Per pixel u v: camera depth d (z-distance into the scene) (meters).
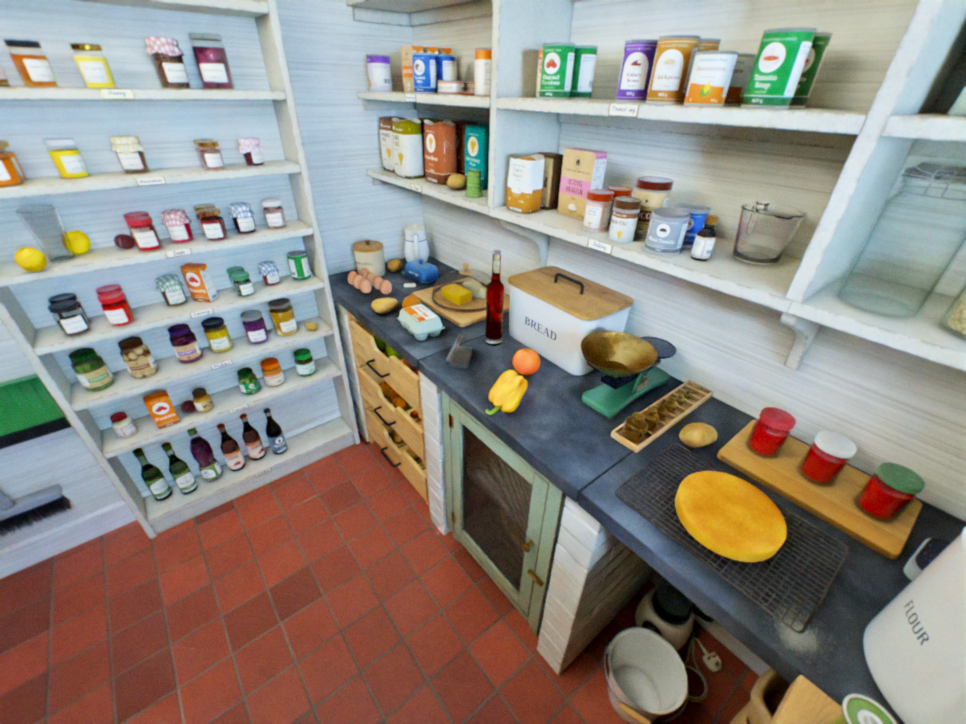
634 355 1.110
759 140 0.907
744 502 0.828
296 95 1.544
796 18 0.813
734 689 1.366
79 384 1.496
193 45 1.319
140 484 1.807
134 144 1.268
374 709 1.302
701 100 0.768
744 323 1.075
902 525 0.834
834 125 0.625
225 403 1.770
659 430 1.054
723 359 1.149
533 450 1.013
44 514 1.631
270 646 1.443
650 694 1.343
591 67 1.029
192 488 1.840
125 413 1.572
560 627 1.258
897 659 0.591
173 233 1.414
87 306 1.437
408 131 1.544
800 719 0.587
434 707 1.310
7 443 1.413
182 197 1.467
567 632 1.234
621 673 1.390
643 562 1.430
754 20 0.863
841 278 0.838
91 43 1.105
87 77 1.128
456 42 1.524
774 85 0.707
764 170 0.934
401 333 1.478
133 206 1.398
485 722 1.281
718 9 0.902
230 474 1.941
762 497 0.842
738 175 0.976
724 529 0.780
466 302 1.650
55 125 1.215
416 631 1.491
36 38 1.127
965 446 0.830
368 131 1.754
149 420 1.673
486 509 1.815
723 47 0.918
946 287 0.778
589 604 1.215
